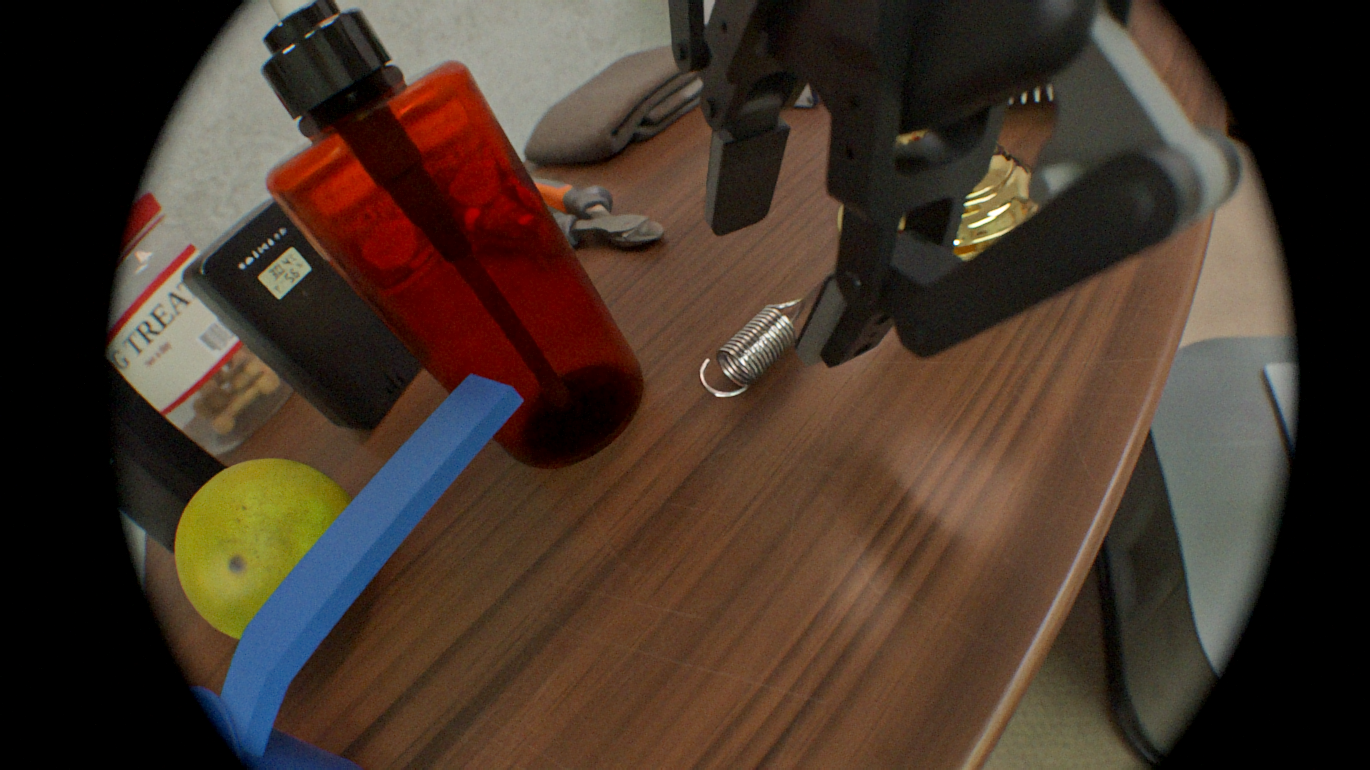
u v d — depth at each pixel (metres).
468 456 0.135
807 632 0.134
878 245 0.100
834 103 0.087
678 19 0.129
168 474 0.209
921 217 0.112
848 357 0.140
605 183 0.415
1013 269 0.075
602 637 0.153
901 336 0.105
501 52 0.521
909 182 0.092
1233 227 1.007
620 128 0.441
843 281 0.113
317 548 0.124
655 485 0.186
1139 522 0.572
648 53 0.508
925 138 0.103
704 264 0.278
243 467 0.171
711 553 0.160
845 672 0.125
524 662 0.155
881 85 0.076
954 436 0.159
